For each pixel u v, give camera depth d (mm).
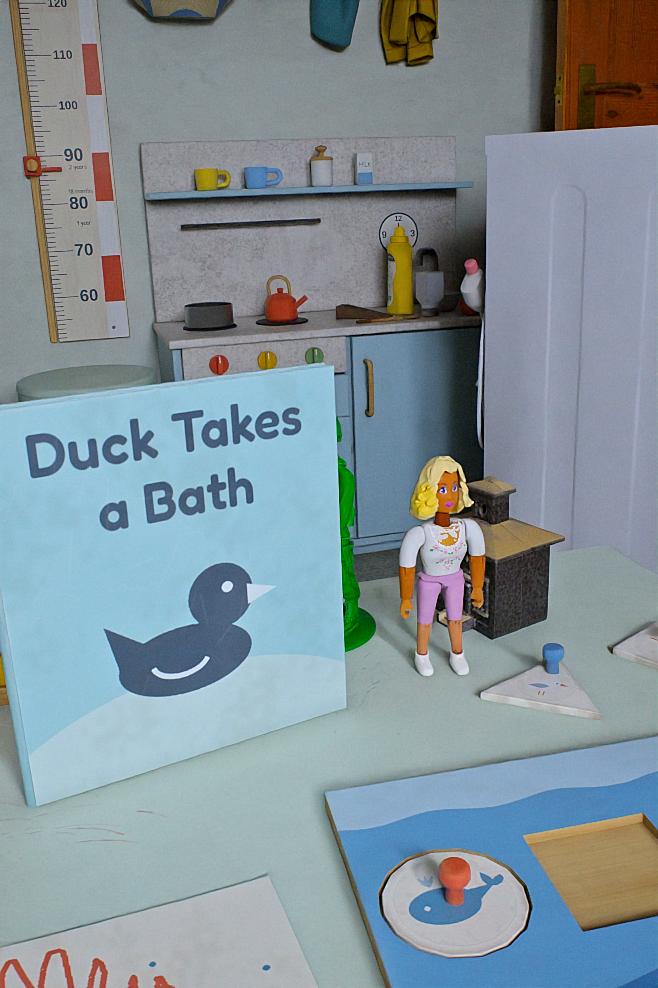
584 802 431
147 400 431
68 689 448
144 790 467
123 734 469
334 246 2170
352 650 605
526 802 433
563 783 445
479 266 2328
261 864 412
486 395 1594
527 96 2237
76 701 452
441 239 2238
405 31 2003
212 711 491
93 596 442
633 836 414
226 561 473
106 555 440
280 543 486
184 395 439
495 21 2164
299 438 475
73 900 394
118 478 434
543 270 1481
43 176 1976
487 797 437
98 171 2004
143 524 446
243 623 487
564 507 1581
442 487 533
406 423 2023
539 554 614
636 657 572
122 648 457
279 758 490
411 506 540
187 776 478
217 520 464
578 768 456
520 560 604
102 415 422
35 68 1913
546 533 614
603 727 506
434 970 340
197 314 1940
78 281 2058
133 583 451
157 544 452
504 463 1612
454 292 2152
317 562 500
